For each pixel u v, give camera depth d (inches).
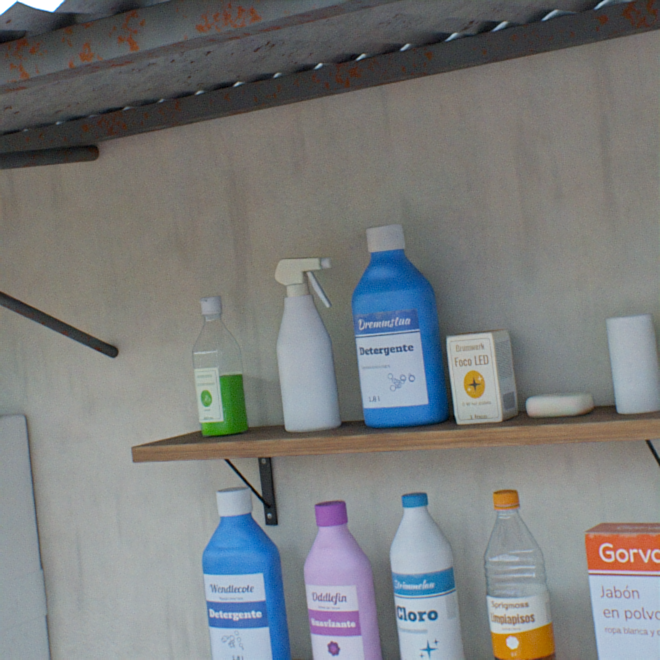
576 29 73.25
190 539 89.08
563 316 75.86
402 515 81.13
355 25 63.64
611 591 69.44
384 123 81.46
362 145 82.24
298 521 84.84
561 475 76.02
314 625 78.48
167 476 89.98
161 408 90.18
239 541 81.03
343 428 78.58
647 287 73.42
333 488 83.53
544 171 76.34
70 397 94.17
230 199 87.19
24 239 96.17
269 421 85.85
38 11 47.83
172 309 89.63
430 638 74.17
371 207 81.97
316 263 79.56
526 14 73.36
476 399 73.00
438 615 74.29
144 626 91.09
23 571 93.82
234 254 87.07
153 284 90.40
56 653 95.07
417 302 75.09
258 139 86.05
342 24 62.51
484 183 78.20
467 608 79.03
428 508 80.24
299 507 84.79
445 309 79.54
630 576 68.83
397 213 81.08
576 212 75.41
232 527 81.36
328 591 77.72
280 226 85.28
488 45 75.87
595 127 74.80
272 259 85.61
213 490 88.11
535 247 76.66
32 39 49.93
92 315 93.09
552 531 76.33
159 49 47.37
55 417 94.88
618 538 69.18
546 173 76.28
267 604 80.35
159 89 80.24
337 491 83.39
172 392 89.70
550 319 76.25
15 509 93.91
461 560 79.19
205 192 88.18
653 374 69.20
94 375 93.06
